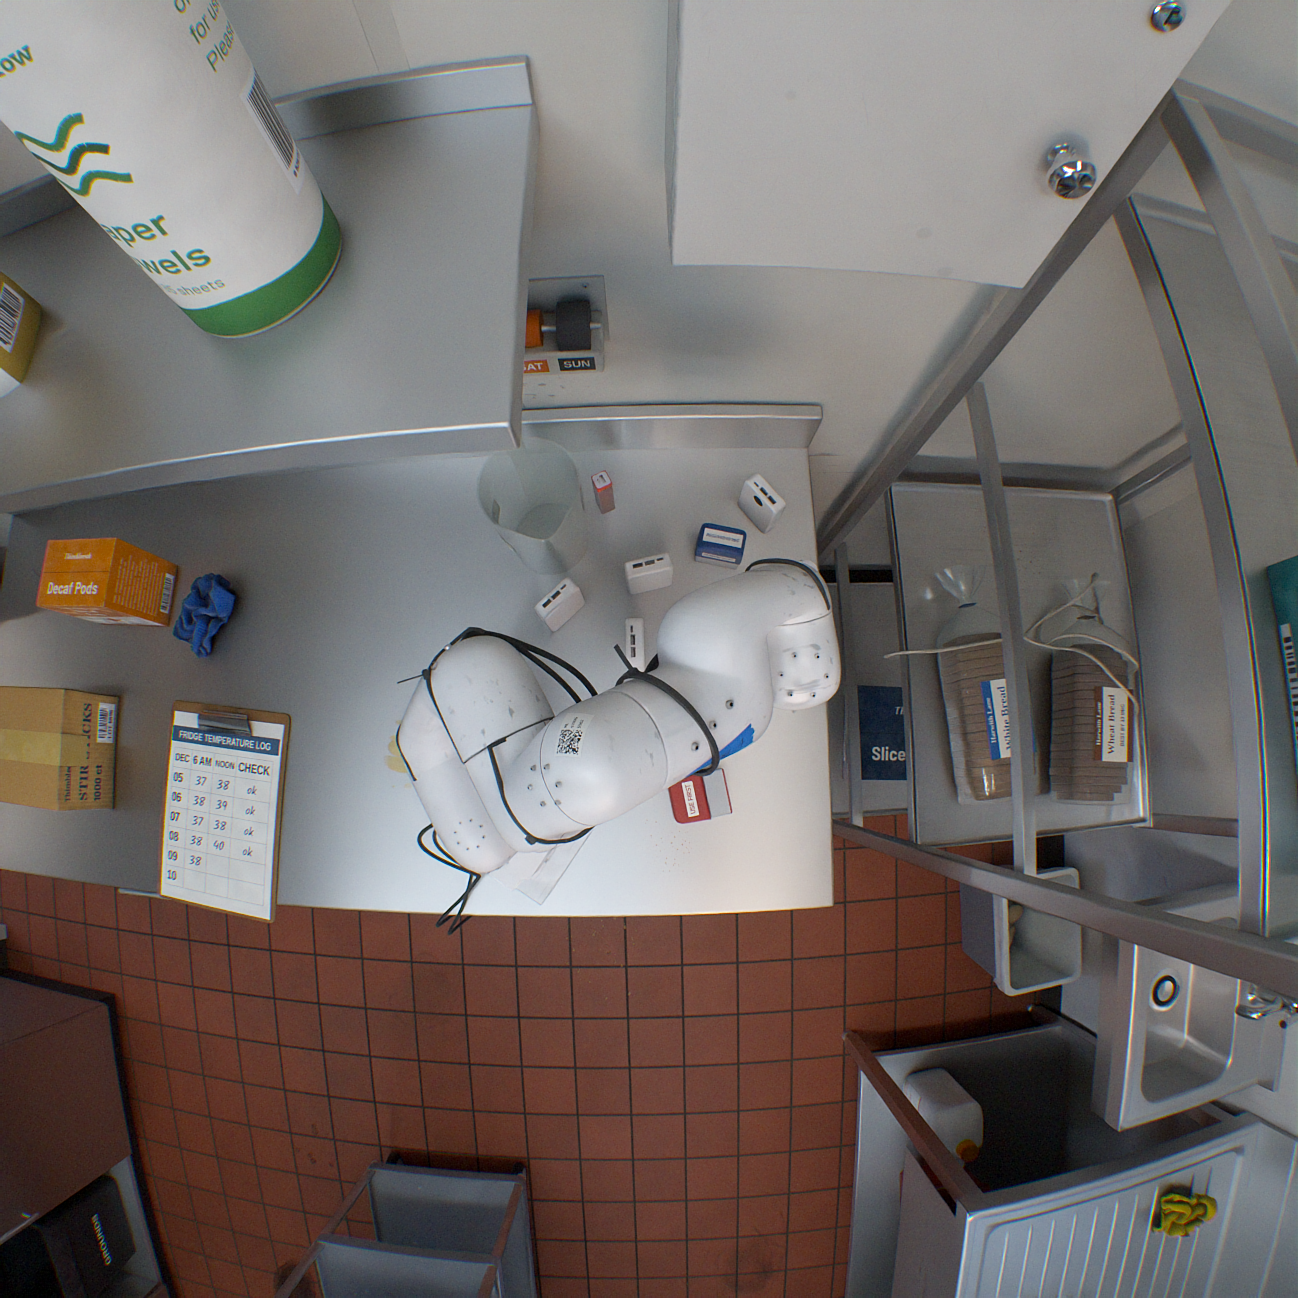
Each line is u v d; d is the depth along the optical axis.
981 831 0.985
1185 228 0.419
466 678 0.488
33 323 0.392
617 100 0.431
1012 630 0.703
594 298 0.684
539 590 0.981
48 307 0.402
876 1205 1.467
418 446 0.398
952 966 1.752
